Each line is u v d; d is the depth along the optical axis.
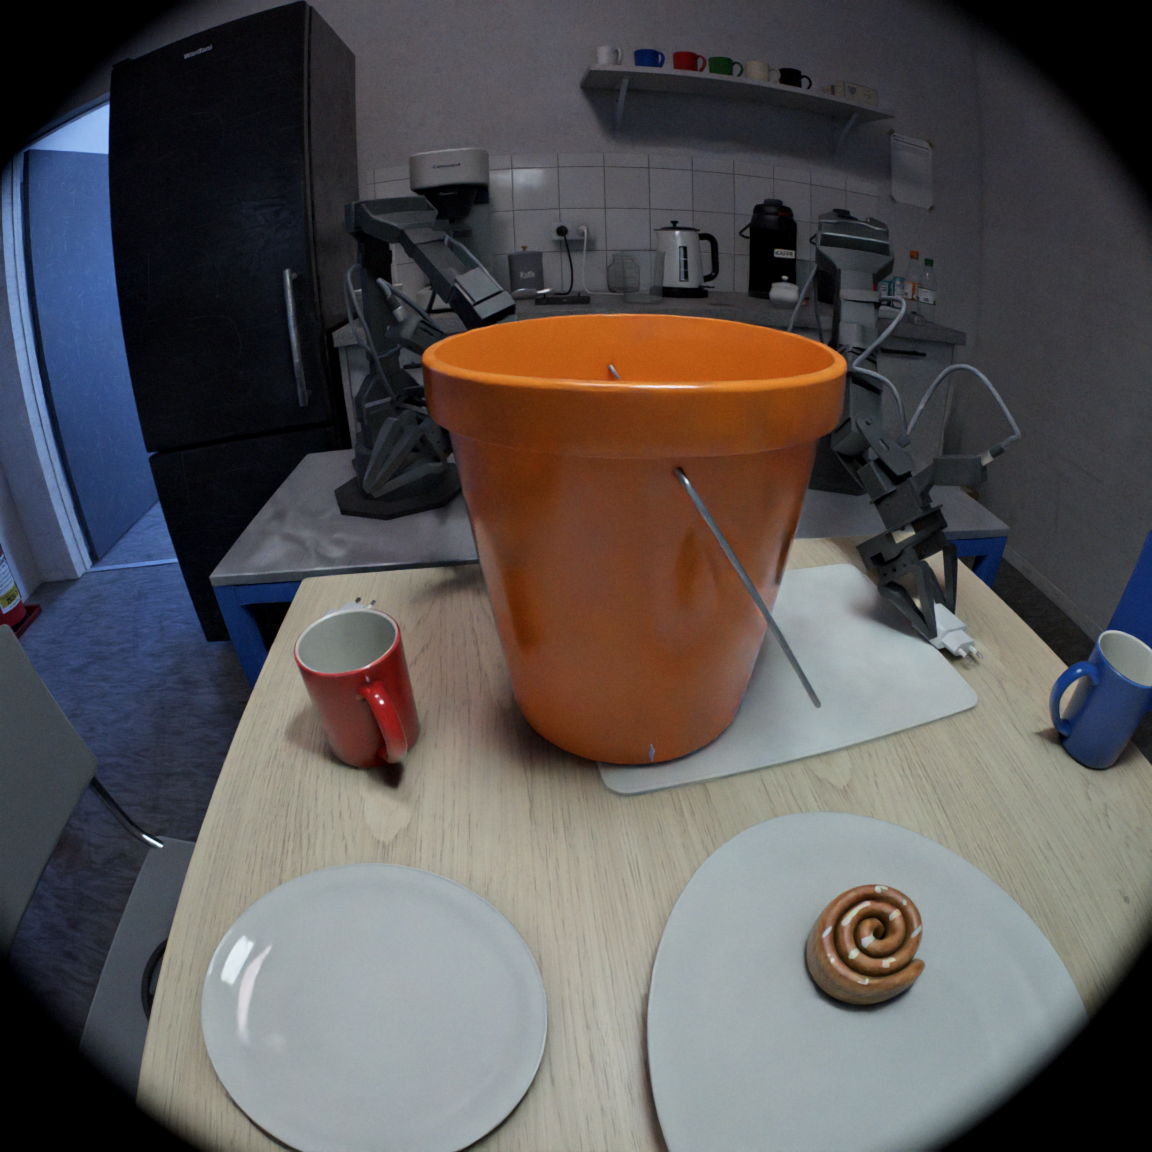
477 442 0.318
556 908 0.330
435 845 0.372
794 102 1.520
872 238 0.622
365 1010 0.258
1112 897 0.252
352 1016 0.254
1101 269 1.277
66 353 1.972
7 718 0.428
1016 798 0.355
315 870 0.347
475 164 1.332
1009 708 0.439
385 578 0.671
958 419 2.280
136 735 1.396
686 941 0.285
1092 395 1.487
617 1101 0.219
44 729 0.483
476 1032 0.251
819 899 0.309
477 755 0.444
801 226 1.841
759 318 1.462
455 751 0.448
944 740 0.421
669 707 0.385
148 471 2.815
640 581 0.323
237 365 1.328
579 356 0.481
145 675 1.631
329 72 1.159
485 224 1.594
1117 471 1.424
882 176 1.741
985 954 0.245
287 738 0.454
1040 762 0.379
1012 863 0.307
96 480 2.309
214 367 1.319
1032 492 1.901
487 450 0.314
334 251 1.423
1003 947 0.242
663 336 0.473
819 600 0.599
